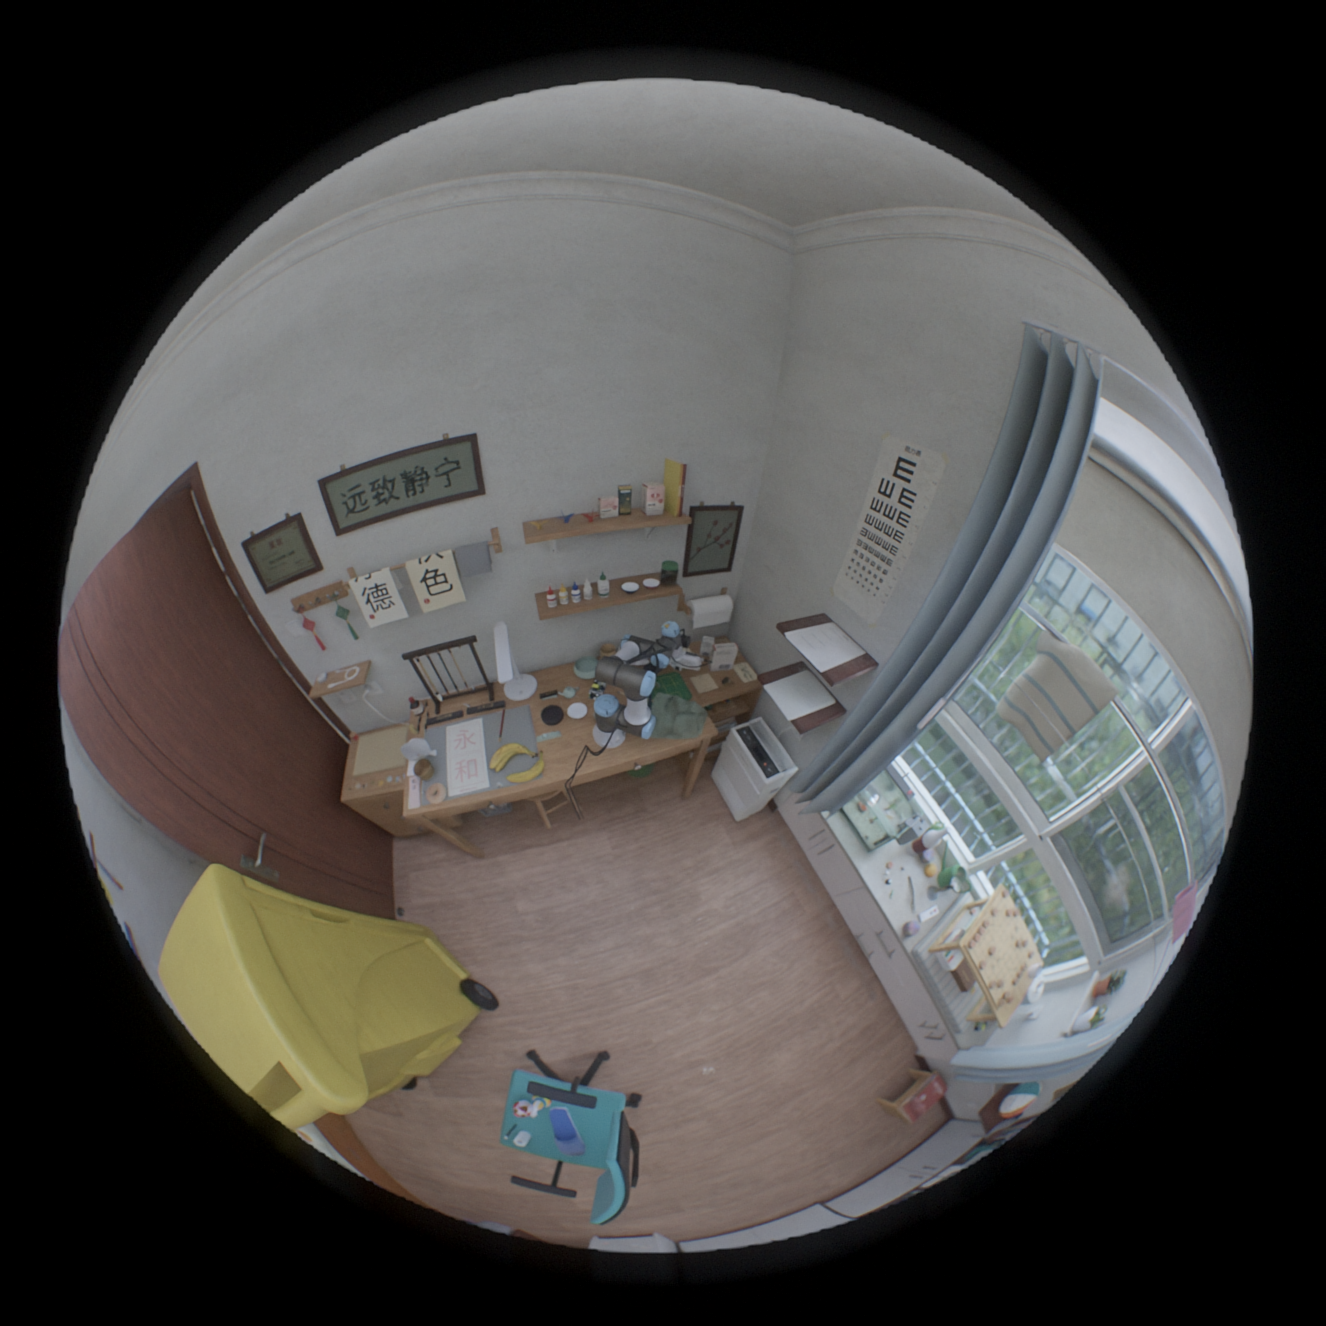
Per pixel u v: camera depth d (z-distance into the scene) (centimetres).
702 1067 77.3
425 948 95.9
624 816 176.2
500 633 114.8
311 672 98.7
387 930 80.1
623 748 125.1
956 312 28.1
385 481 72.8
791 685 123.5
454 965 98.1
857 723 98.2
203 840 27.3
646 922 133.9
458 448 77.5
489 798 105.1
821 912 134.8
